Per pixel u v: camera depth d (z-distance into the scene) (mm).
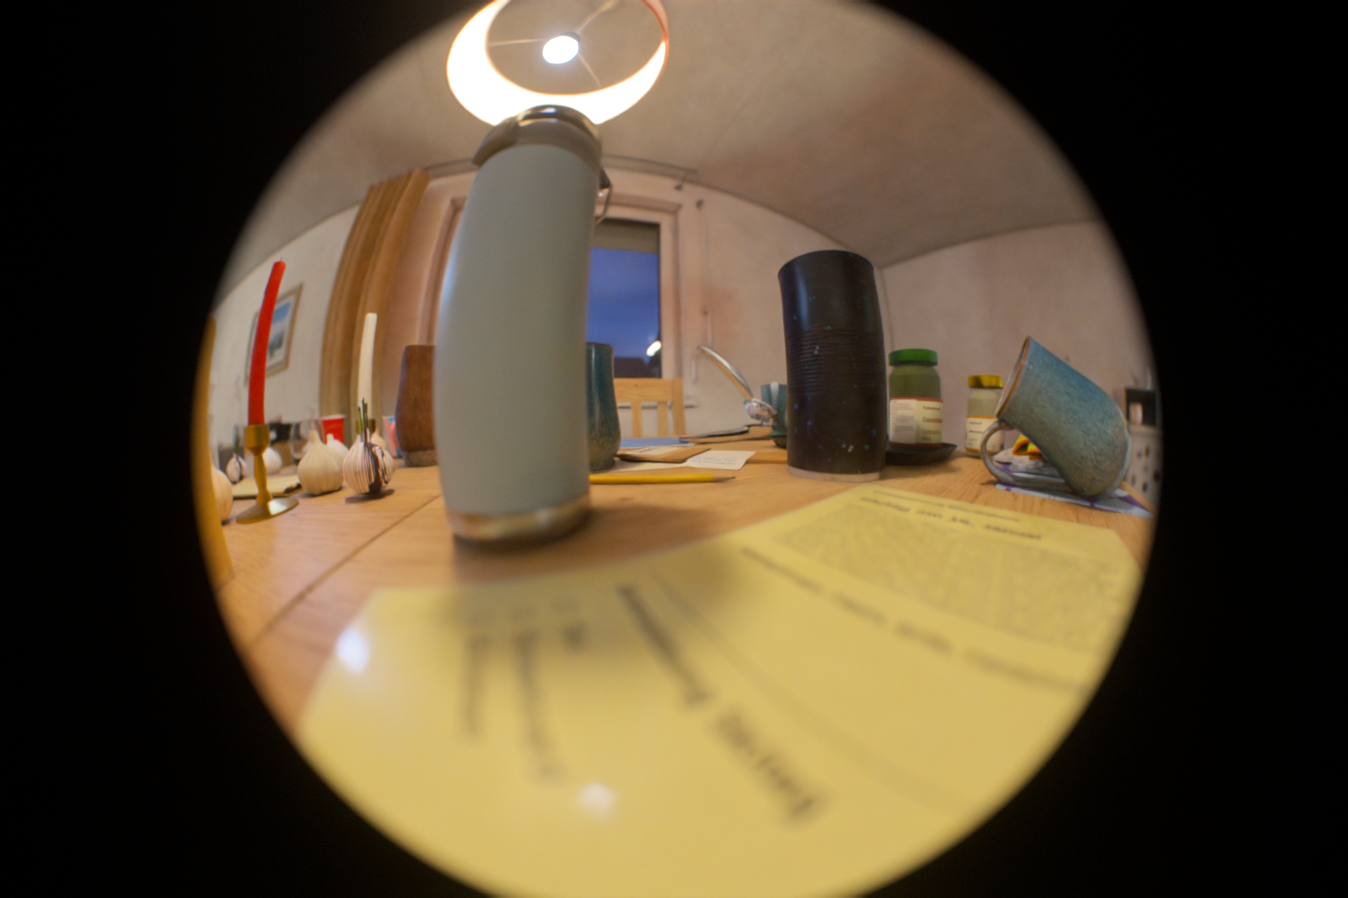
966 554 70
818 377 208
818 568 88
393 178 504
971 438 256
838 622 59
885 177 896
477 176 78
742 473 257
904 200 1024
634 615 70
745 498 180
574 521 119
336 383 602
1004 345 1077
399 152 401
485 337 86
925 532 97
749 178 1226
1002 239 762
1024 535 62
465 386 87
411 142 392
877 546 95
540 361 100
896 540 97
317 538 65
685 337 1443
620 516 152
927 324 1726
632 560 102
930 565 72
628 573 92
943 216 980
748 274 1504
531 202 84
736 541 116
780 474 246
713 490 202
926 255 1517
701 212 1356
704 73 475
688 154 1047
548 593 77
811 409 216
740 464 294
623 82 295
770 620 65
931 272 1533
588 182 104
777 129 784
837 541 106
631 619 68
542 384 102
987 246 925
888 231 1431
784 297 233
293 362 536
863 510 138
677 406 922
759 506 162
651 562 101
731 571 92
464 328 84
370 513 117
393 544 88
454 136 522
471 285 82
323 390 585
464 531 93
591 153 100
